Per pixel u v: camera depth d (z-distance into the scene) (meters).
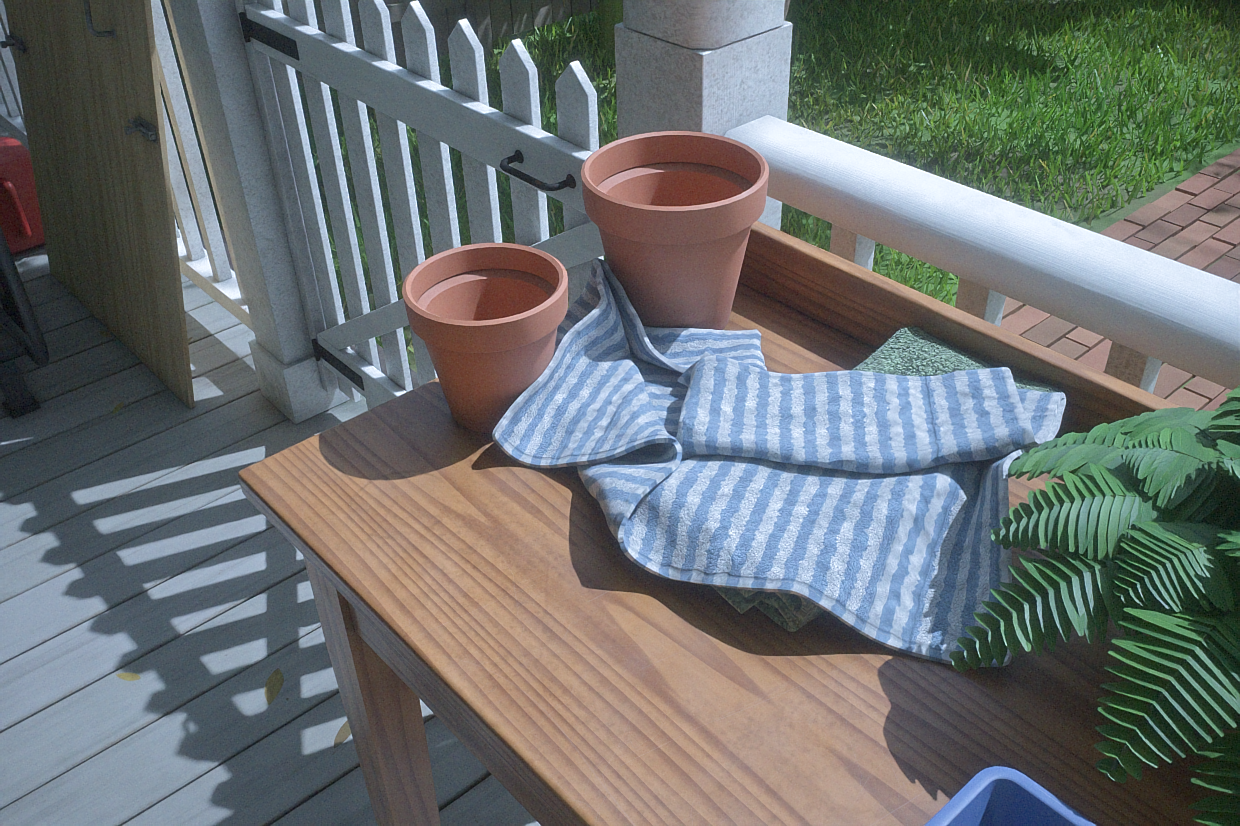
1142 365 0.863
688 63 1.032
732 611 0.718
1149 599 0.557
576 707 0.660
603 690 0.670
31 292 2.736
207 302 2.677
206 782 1.605
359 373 2.105
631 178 0.977
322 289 2.131
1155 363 0.873
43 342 2.241
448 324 0.792
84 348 2.529
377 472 0.839
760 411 0.818
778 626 0.706
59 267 2.737
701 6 1.000
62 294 2.724
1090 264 0.855
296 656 1.787
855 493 0.747
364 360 2.112
